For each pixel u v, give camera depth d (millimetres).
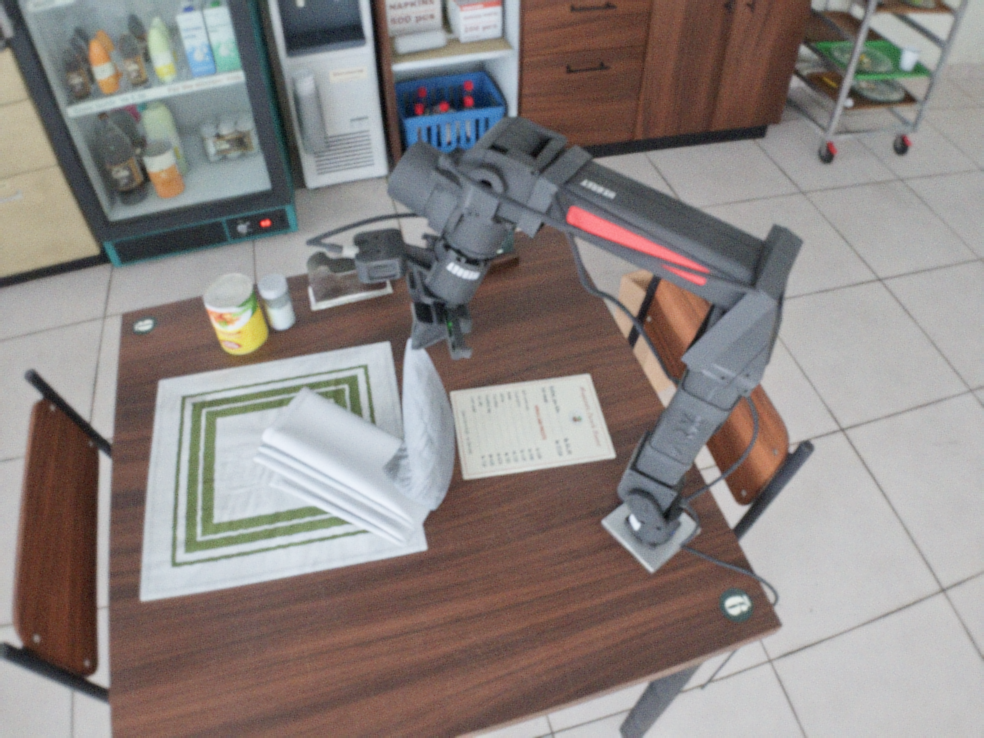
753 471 977
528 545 883
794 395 1997
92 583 912
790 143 2897
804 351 2110
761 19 2407
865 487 1792
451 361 1082
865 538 1694
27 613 746
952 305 2257
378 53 2380
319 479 892
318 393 1038
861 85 2735
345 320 1138
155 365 1074
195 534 883
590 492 933
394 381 1054
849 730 1387
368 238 658
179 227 2267
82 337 2136
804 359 2088
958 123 3113
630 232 553
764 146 2872
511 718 744
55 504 892
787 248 544
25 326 2170
